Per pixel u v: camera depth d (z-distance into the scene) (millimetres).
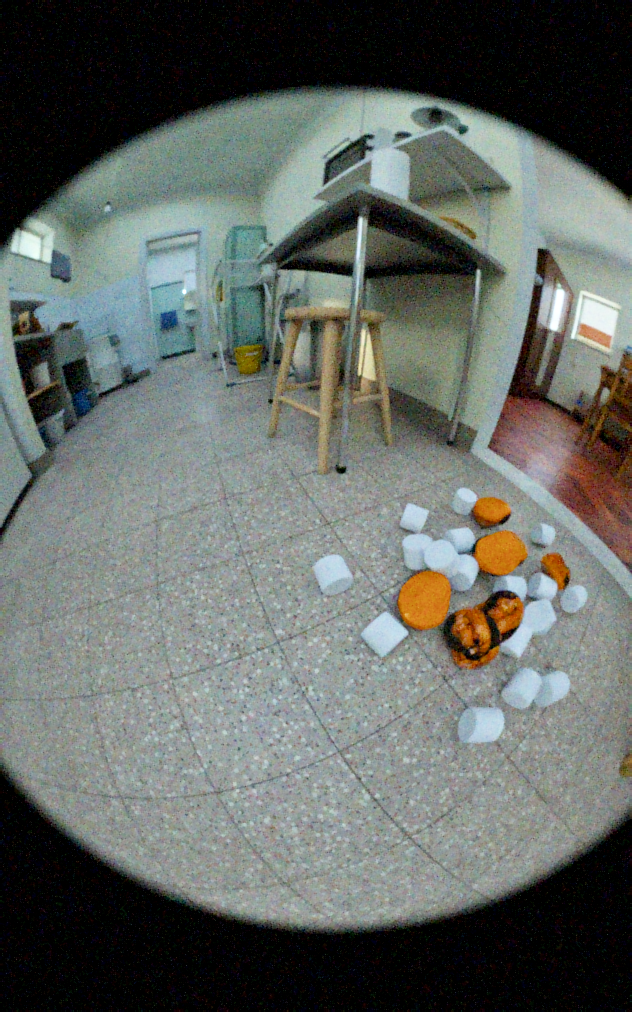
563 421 1931
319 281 1244
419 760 205
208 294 2170
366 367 1242
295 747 222
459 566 400
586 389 2073
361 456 772
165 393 1452
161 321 3417
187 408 1126
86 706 166
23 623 198
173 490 602
